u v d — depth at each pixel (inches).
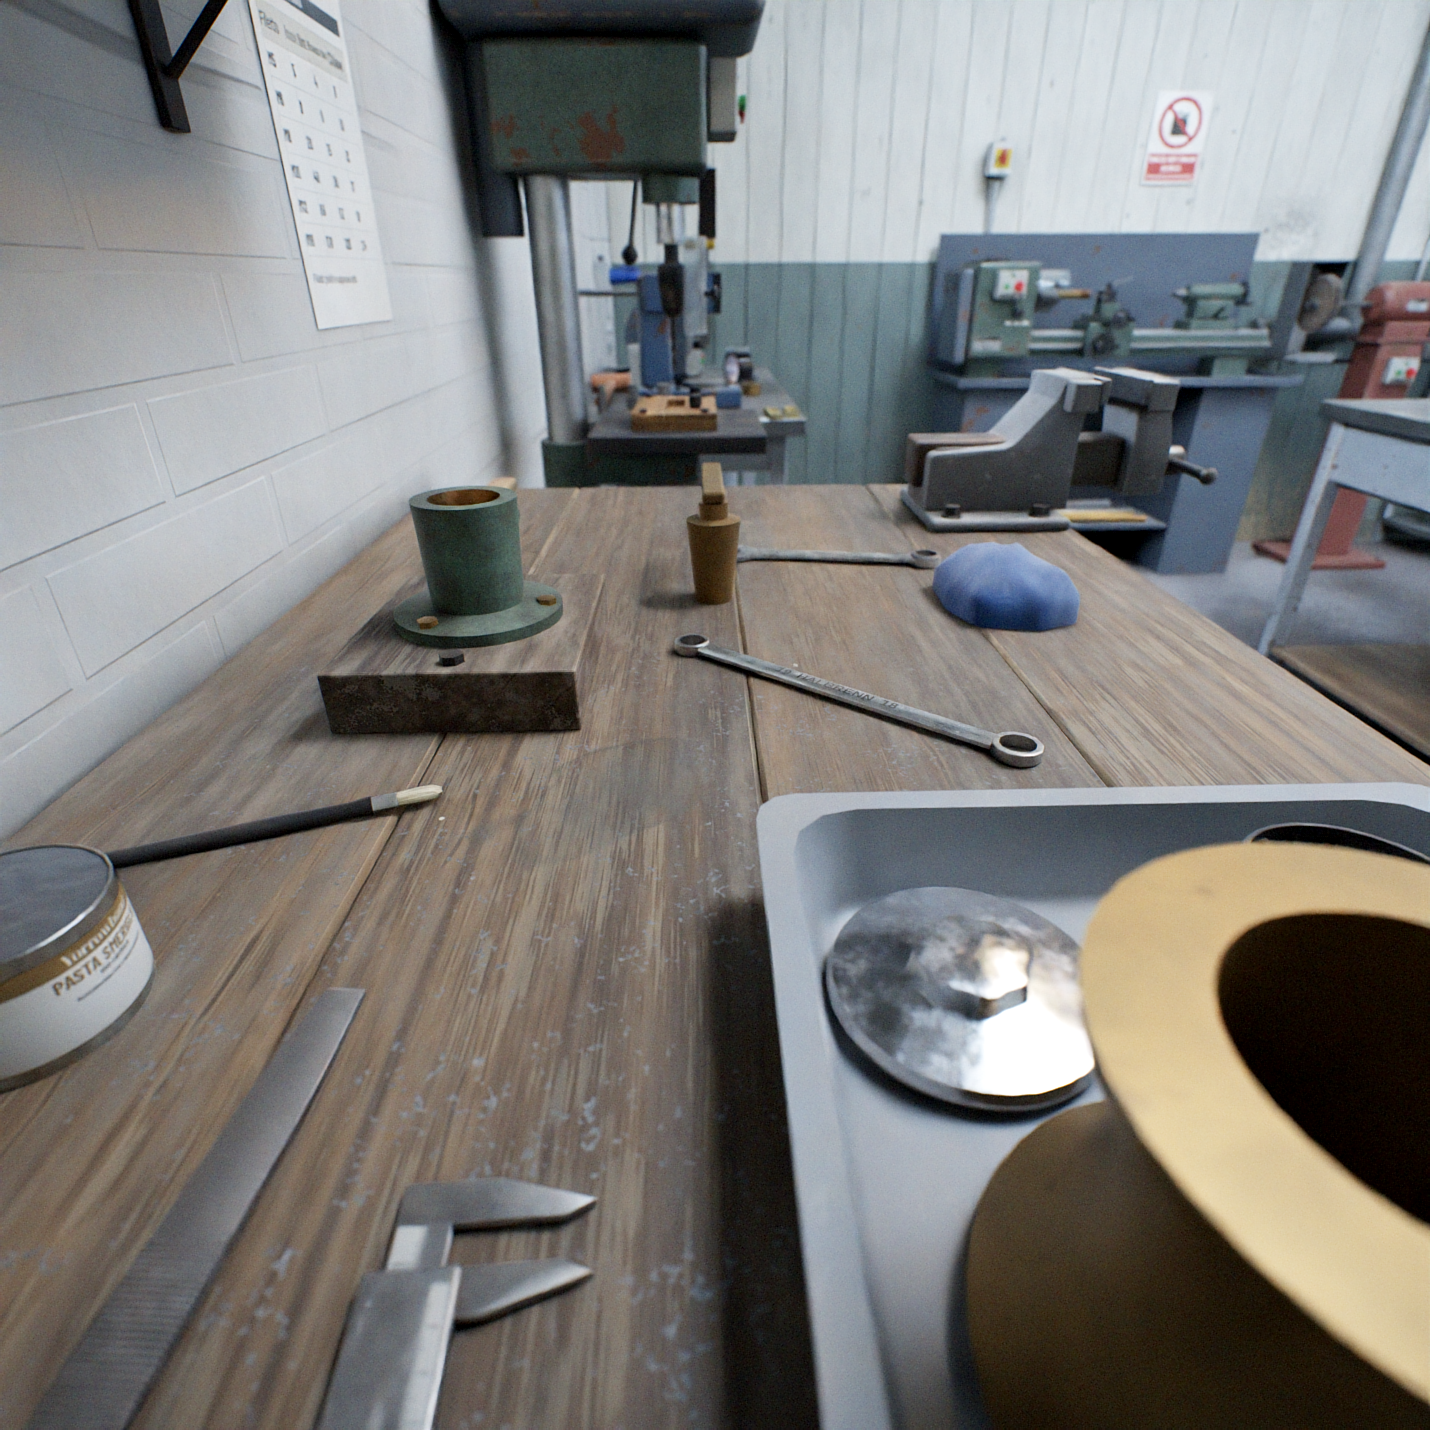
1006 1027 11.00
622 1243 9.14
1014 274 118.90
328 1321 8.47
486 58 44.85
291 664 22.96
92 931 11.14
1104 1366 6.73
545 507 38.63
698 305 78.16
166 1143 10.22
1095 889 14.02
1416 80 122.95
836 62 121.63
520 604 21.30
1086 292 125.63
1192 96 124.47
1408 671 88.65
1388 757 18.28
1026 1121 10.35
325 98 30.52
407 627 20.29
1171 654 23.31
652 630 25.06
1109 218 131.97
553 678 18.86
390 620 21.60
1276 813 13.72
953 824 13.62
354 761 18.31
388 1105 10.68
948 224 131.76
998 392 124.44
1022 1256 7.97
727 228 131.20
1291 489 153.33
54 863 12.00
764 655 23.37
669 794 17.00
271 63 26.64
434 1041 11.57
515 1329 8.39
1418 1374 4.13
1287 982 7.57
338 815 16.11
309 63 29.29
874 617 25.95
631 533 34.63
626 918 13.78
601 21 43.53
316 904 14.12
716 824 16.14
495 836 15.83
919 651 23.57
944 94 123.79
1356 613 123.37
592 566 30.67
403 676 18.73
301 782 17.56
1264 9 120.07
